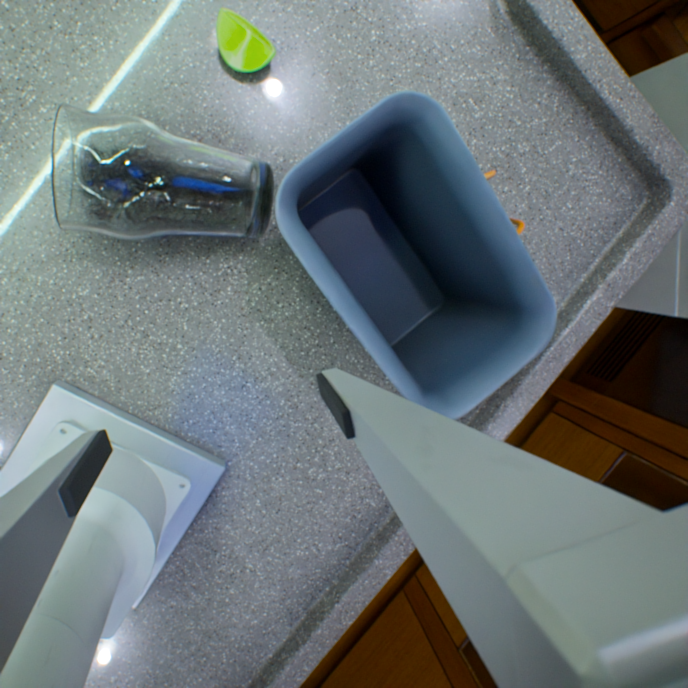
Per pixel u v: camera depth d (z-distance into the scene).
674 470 1.125
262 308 0.439
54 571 0.285
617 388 1.398
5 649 0.068
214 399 0.447
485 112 0.446
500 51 0.438
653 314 1.520
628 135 0.456
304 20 0.398
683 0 1.250
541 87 0.453
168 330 0.425
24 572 0.077
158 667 0.492
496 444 0.069
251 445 0.464
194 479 0.439
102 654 0.475
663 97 0.685
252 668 0.516
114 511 0.353
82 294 0.404
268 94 0.403
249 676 0.518
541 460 0.062
